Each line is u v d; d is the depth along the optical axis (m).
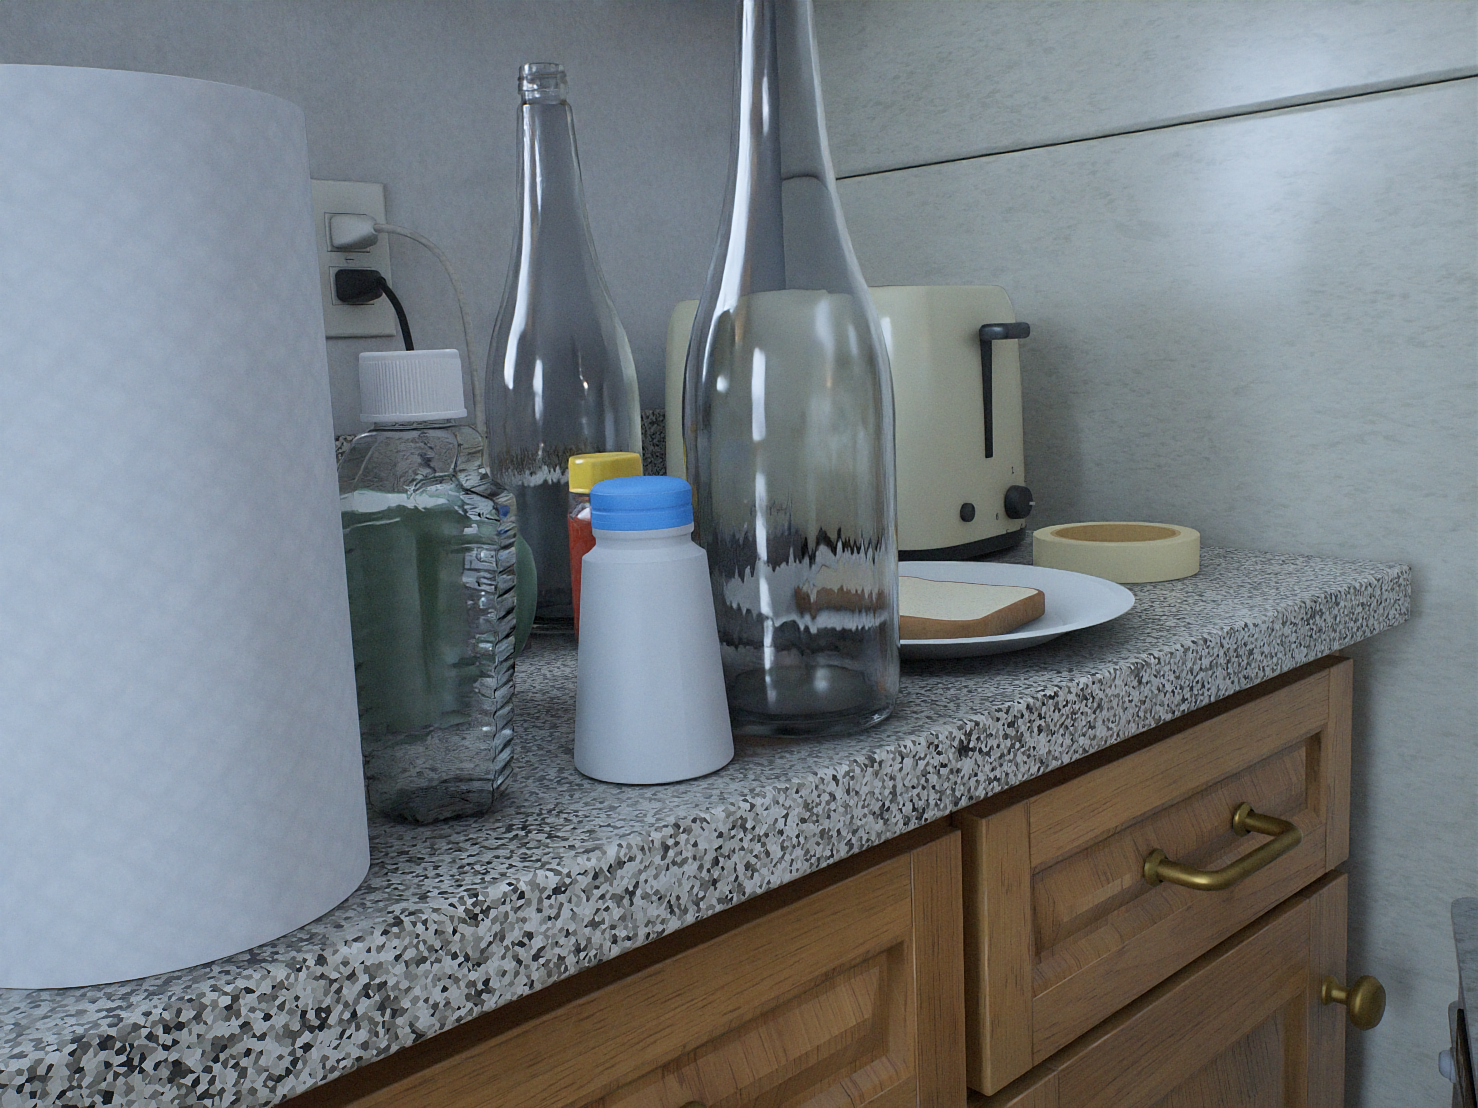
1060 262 1.071
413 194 1.060
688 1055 0.509
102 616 0.345
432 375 0.448
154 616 0.350
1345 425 0.927
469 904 0.400
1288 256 0.940
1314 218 0.924
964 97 1.116
